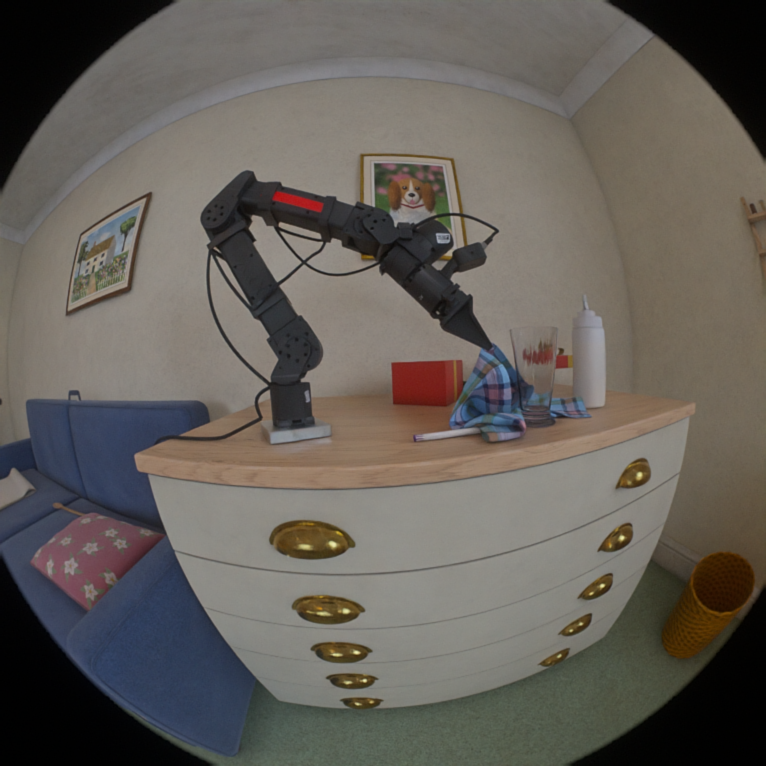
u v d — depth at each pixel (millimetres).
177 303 812
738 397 372
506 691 340
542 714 196
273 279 364
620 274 962
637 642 282
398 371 642
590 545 315
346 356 876
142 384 808
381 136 846
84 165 558
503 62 665
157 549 327
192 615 282
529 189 906
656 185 580
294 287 852
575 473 301
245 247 349
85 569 191
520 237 909
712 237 390
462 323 394
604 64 363
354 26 484
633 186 720
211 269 820
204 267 817
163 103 576
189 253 806
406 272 389
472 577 296
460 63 738
